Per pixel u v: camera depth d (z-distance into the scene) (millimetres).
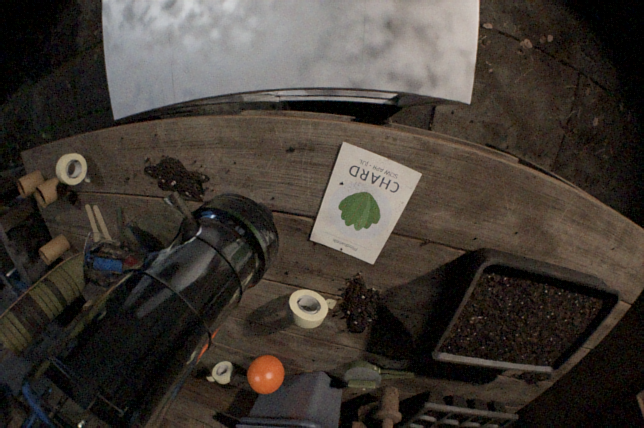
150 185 321
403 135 210
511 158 540
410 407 514
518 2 361
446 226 253
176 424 587
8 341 268
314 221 295
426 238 268
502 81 592
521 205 210
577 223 193
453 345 304
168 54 212
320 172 256
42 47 705
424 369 413
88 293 632
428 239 268
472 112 706
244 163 270
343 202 268
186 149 273
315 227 297
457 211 239
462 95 182
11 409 506
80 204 390
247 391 664
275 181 275
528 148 699
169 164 288
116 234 412
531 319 244
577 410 354
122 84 243
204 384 666
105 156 305
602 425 246
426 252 279
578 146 597
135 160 299
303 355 479
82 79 895
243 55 206
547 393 480
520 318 248
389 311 352
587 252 205
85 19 628
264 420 435
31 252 673
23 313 307
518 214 217
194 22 184
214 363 621
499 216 226
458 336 292
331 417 445
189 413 620
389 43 171
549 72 487
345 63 194
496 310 252
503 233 235
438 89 186
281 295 389
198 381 670
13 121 1152
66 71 854
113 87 247
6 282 921
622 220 162
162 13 175
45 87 929
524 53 488
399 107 779
